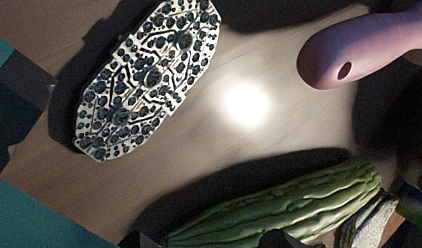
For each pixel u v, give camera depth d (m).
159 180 0.187
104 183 0.166
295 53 0.216
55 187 0.150
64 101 0.138
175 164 0.190
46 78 0.075
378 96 0.314
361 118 0.309
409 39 0.219
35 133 0.136
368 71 0.201
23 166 0.137
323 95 0.254
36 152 0.139
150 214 0.193
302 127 0.253
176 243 0.195
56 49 0.128
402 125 0.357
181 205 0.206
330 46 0.175
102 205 0.170
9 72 0.067
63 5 0.123
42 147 0.140
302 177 0.251
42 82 0.073
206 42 0.164
